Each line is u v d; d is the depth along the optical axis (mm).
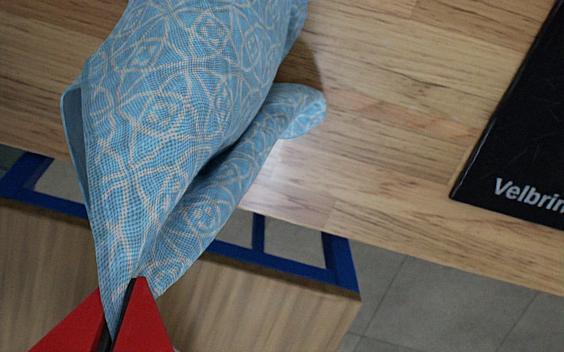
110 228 134
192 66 179
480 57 383
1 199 525
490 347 1721
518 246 450
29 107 421
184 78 174
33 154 608
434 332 1707
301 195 441
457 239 450
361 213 445
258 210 450
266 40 242
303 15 363
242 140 239
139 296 121
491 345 1717
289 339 568
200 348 581
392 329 1712
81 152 180
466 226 444
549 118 393
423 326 1699
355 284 564
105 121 166
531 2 365
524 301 1633
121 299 121
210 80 180
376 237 454
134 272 131
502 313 1658
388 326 1708
